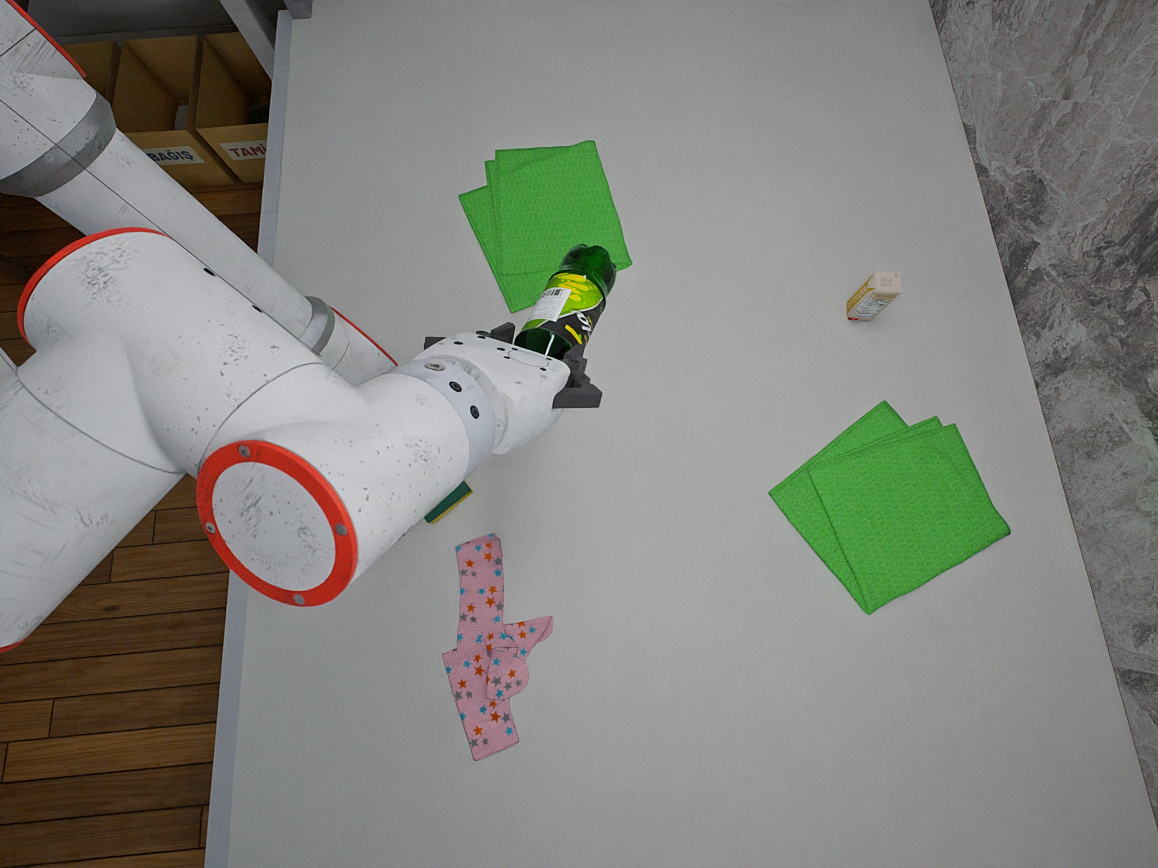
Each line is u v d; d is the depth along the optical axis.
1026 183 0.937
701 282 0.994
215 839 0.787
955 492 0.888
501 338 0.511
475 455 0.338
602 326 0.974
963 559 0.864
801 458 0.916
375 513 0.250
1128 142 0.764
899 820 0.789
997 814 0.791
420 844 0.782
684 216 1.027
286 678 0.835
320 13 1.143
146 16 1.976
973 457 0.917
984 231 1.019
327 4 1.149
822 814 0.791
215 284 0.277
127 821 1.504
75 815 1.508
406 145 1.065
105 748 1.548
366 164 1.055
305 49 1.121
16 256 1.920
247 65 1.955
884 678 0.835
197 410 0.247
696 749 0.811
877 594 0.849
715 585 0.867
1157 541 0.761
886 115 1.081
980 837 0.784
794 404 0.939
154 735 1.556
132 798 1.517
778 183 1.044
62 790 1.522
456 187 1.042
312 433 0.247
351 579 0.248
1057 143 0.874
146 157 0.531
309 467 0.230
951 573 0.872
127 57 1.844
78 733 1.557
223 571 1.664
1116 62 0.773
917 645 0.846
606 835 0.785
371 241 1.015
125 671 1.596
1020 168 0.948
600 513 0.895
